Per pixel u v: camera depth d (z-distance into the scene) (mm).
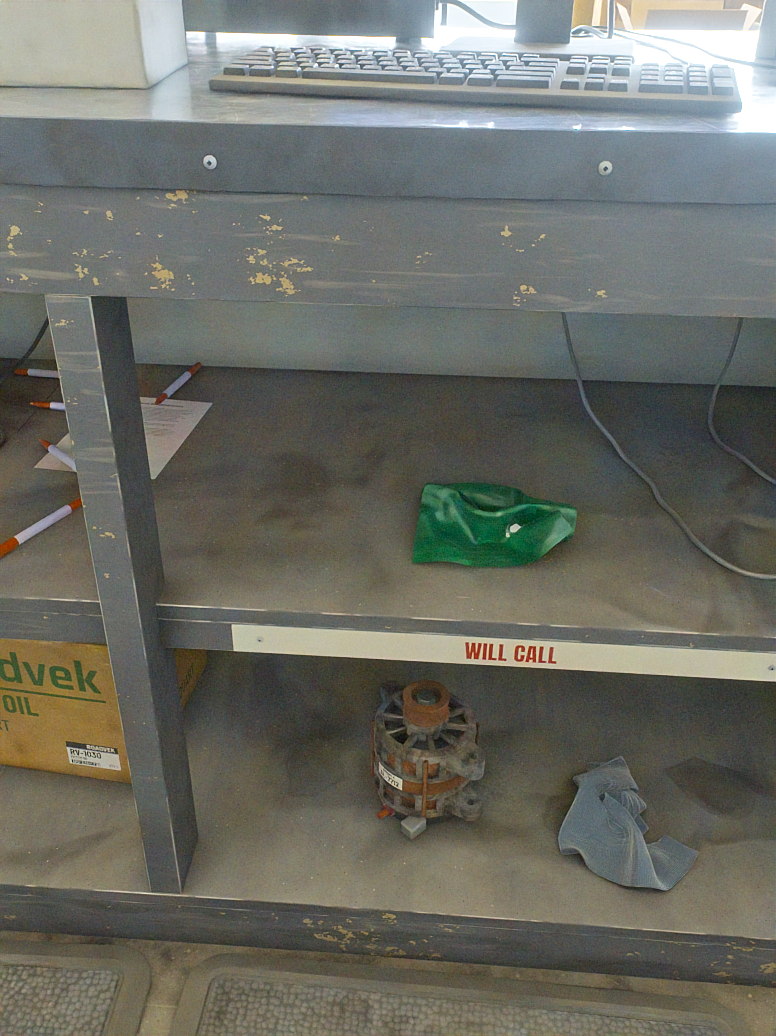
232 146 737
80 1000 1187
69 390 862
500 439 1377
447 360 1560
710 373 1537
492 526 1124
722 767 1403
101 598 981
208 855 1265
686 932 1176
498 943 1216
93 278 806
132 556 957
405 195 746
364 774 1385
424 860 1260
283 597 1054
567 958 1220
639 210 745
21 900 1243
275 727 1464
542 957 1223
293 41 1185
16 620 1070
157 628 1053
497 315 1515
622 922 1186
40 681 1293
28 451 1336
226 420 1423
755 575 1088
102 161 751
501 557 1117
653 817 1324
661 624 1019
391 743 1251
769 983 1214
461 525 1149
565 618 1026
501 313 1513
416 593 1062
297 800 1344
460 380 1552
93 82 853
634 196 734
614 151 718
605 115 763
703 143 711
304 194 757
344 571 1097
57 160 753
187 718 1479
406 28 1165
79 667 1266
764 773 1394
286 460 1320
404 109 782
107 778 1369
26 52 843
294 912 1214
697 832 1303
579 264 769
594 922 1186
